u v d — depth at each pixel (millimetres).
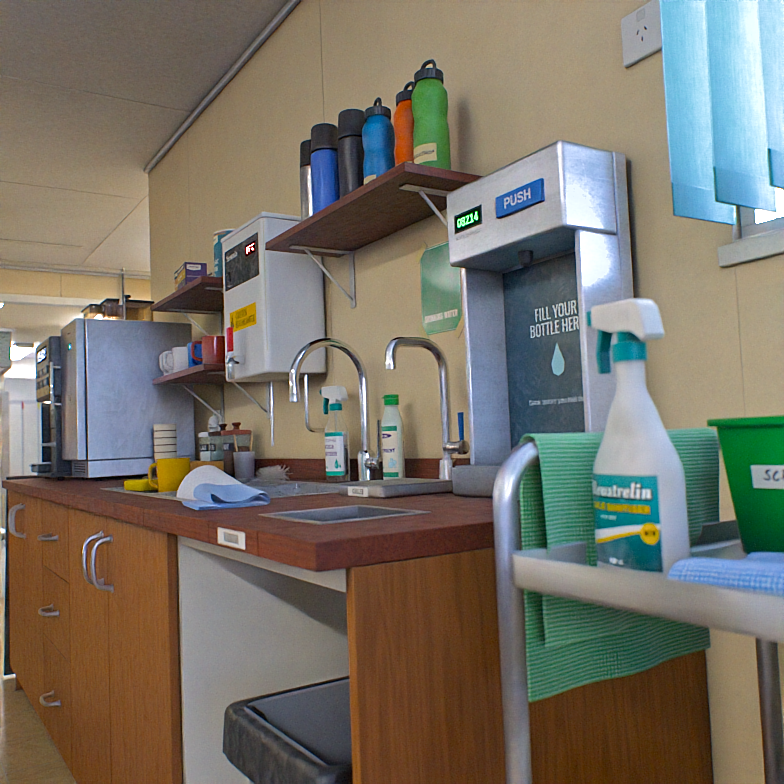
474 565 949
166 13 2409
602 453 765
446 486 1483
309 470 2259
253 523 1059
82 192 4030
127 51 2629
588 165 1228
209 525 1118
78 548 2042
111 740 1734
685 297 1203
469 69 1653
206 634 1392
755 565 614
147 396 2858
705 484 916
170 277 3448
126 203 4250
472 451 1430
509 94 1546
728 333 1141
